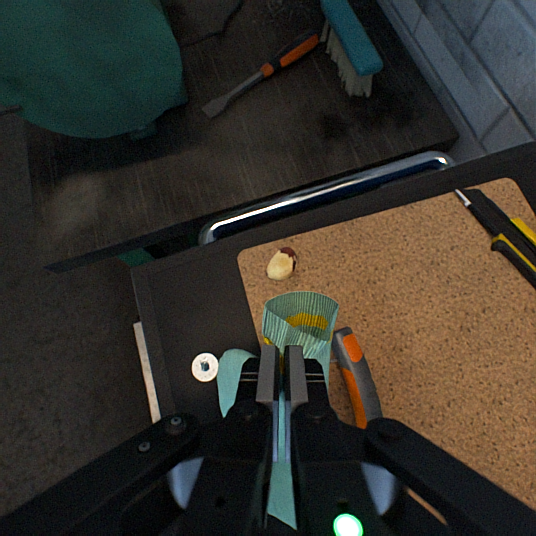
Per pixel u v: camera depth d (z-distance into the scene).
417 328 0.274
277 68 0.530
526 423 0.250
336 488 0.065
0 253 1.384
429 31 0.532
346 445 0.082
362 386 0.240
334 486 0.065
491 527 0.063
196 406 0.266
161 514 0.085
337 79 0.535
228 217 0.401
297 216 0.316
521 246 0.284
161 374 0.277
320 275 0.291
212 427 0.095
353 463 0.071
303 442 0.083
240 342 0.280
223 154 0.500
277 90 0.533
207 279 0.297
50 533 0.062
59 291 1.323
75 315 1.291
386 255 0.294
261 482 0.075
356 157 0.490
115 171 0.499
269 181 0.483
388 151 0.491
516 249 0.279
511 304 0.277
